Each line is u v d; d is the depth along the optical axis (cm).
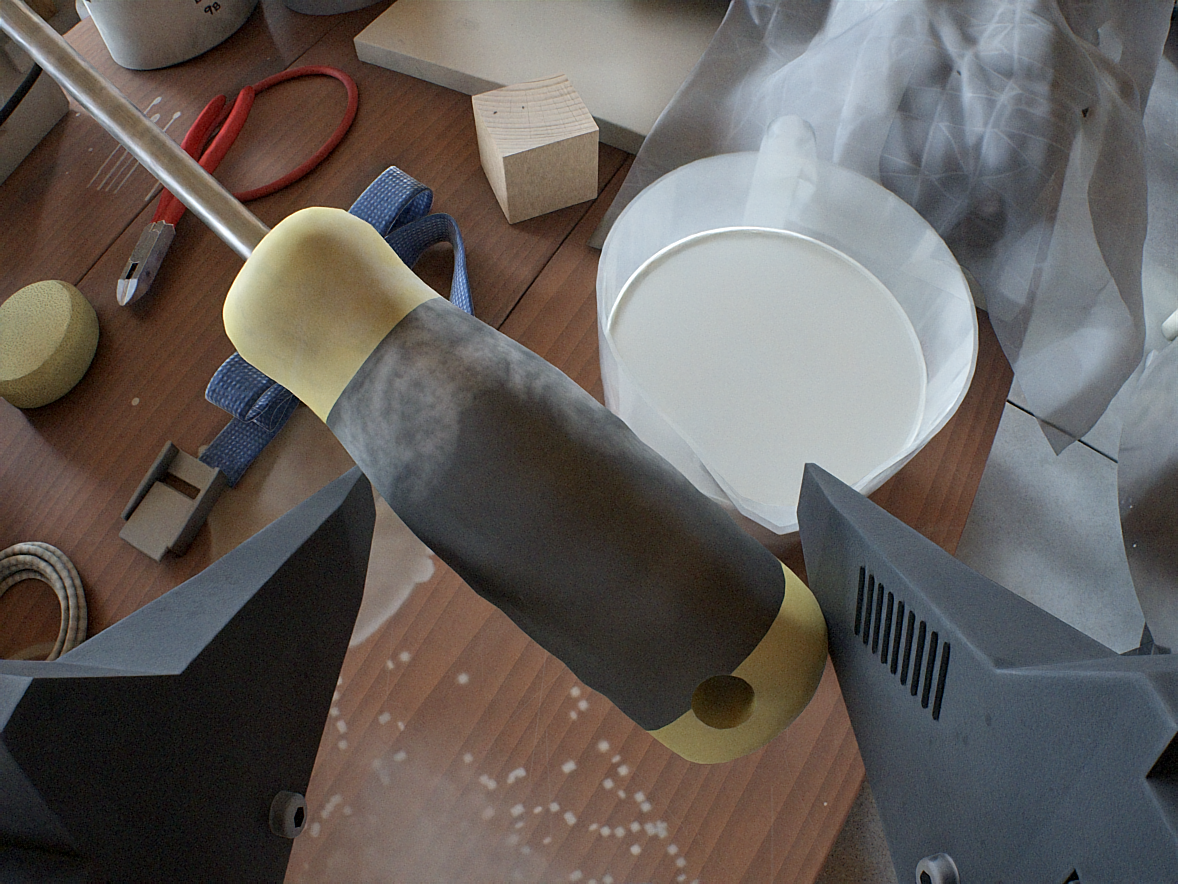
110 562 32.2
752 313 25.9
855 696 10.7
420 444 10.3
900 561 9.5
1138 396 108.8
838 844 104.2
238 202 10.9
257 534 10.0
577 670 11.2
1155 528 95.0
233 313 10.3
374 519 12.7
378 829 28.5
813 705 31.0
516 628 31.9
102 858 5.6
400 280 10.7
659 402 24.4
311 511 10.7
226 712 8.0
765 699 10.7
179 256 39.0
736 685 11.8
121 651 7.4
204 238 39.5
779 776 29.8
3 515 32.7
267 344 10.3
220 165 41.8
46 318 34.1
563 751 30.0
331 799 28.8
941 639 8.4
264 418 33.8
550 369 11.3
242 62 45.7
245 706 8.4
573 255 39.4
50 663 6.7
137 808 6.3
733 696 11.6
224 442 34.4
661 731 11.2
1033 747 6.8
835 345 25.5
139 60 44.4
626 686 10.9
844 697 11.1
